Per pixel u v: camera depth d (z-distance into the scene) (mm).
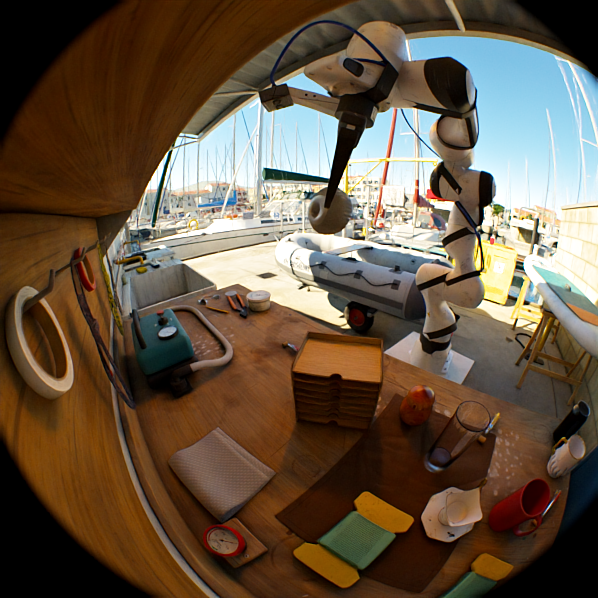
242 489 254
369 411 384
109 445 138
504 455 250
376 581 84
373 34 145
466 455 287
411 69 189
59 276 162
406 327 2351
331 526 201
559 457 132
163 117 65
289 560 135
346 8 399
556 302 975
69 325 171
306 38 695
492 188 422
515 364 1529
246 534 166
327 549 150
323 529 195
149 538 55
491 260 2738
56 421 58
